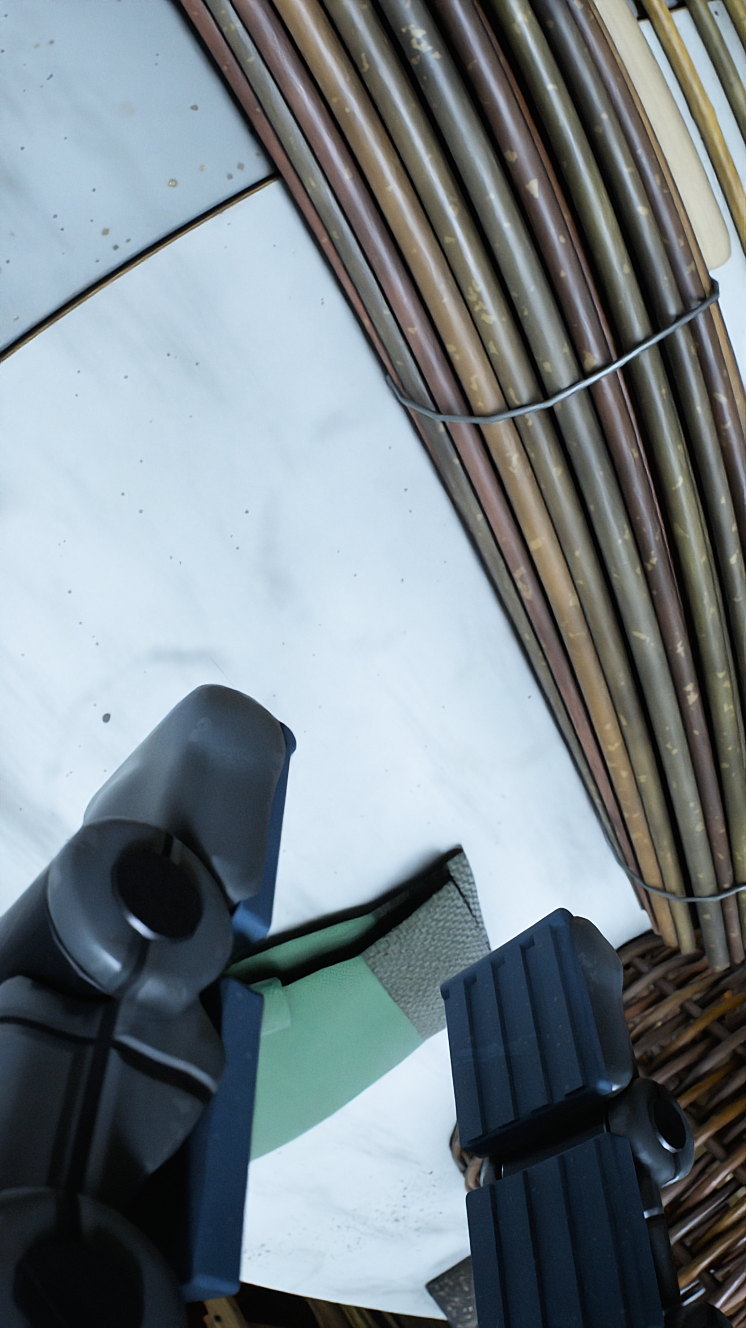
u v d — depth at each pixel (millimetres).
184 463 238
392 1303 547
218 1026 57
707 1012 381
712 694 242
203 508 246
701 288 186
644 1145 80
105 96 189
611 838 341
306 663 282
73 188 197
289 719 287
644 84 227
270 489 254
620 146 159
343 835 317
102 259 210
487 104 147
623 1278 65
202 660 265
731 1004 384
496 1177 91
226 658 268
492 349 183
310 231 227
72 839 59
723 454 213
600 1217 72
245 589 262
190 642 260
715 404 204
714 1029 373
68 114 187
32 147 187
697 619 227
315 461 257
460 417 200
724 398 202
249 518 254
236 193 220
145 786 76
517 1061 96
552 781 359
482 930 359
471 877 342
